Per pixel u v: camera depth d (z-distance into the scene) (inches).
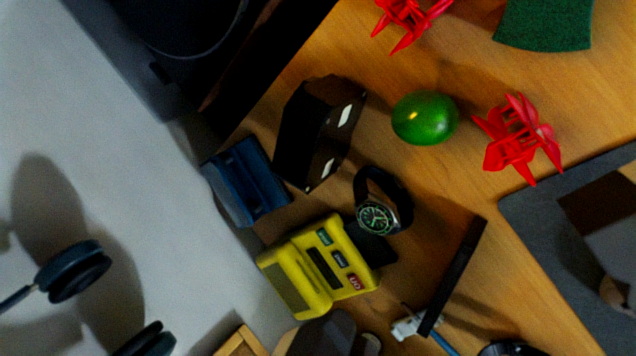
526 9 12.31
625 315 15.57
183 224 24.37
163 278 22.17
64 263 16.56
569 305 16.72
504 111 14.91
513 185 15.87
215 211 26.07
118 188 23.14
